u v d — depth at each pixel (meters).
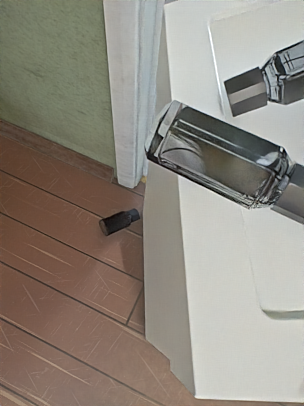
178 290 0.203
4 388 0.614
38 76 0.587
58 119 0.700
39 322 0.672
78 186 0.826
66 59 0.508
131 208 0.809
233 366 0.151
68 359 0.645
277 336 0.150
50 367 0.636
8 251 0.736
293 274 0.166
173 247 0.226
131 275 0.731
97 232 0.773
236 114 0.206
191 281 0.174
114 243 0.763
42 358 0.642
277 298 0.164
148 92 0.543
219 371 0.152
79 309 0.689
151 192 0.480
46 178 0.830
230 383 0.148
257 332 0.154
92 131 0.679
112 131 0.642
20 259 0.729
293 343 0.147
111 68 0.461
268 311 0.163
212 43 0.257
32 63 0.559
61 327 0.671
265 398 0.142
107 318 0.685
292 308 0.160
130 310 0.696
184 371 0.181
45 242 0.752
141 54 0.429
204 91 0.229
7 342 0.650
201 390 0.151
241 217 0.181
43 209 0.790
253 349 0.151
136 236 0.775
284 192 0.155
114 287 0.716
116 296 0.708
